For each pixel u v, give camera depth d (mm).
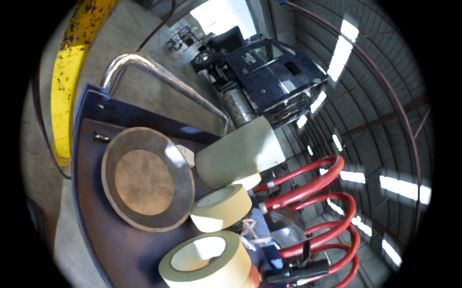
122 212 78
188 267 114
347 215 367
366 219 5119
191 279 62
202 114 2730
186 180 197
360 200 6643
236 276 74
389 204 2680
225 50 4469
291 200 452
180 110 1931
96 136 97
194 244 143
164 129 223
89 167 84
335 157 552
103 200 86
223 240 132
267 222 662
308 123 14940
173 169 200
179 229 165
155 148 181
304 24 4584
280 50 2704
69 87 129
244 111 3028
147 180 149
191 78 3237
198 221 160
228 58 3345
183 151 259
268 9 4197
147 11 2220
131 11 1257
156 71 157
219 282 64
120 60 96
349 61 3510
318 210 17563
